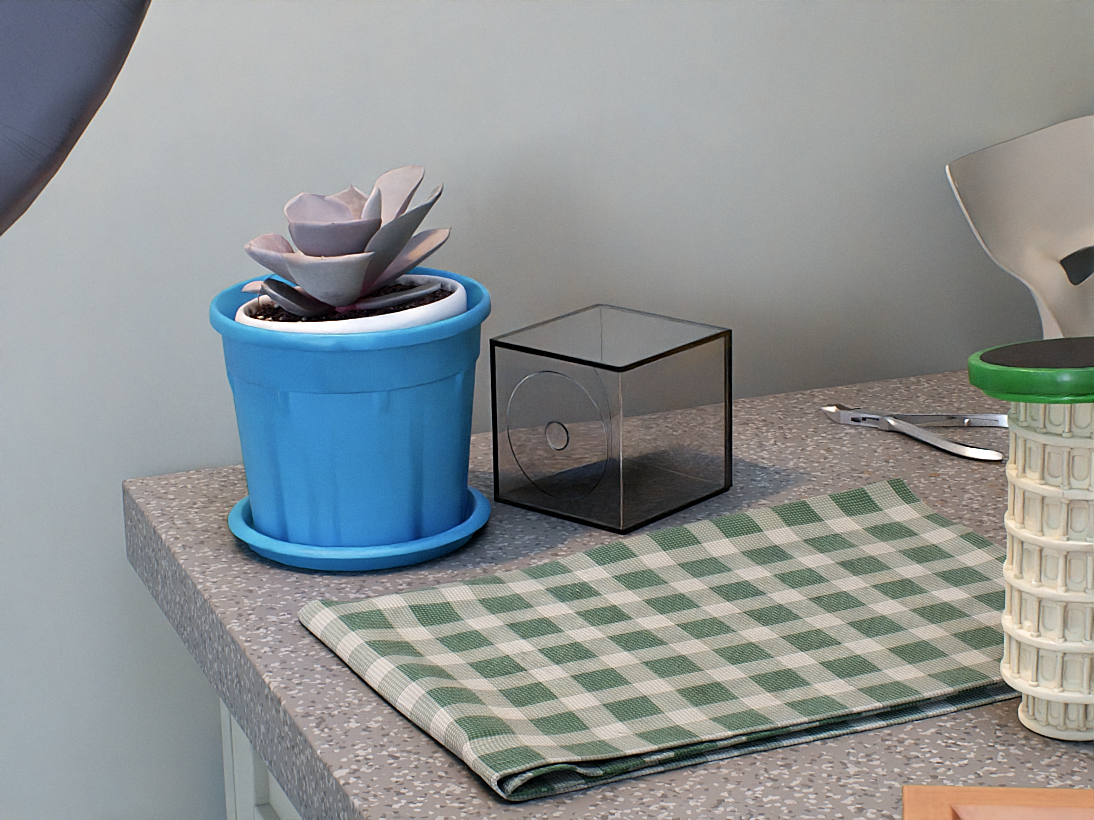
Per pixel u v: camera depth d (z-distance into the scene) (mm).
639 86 1375
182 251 1316
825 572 1156
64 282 1300
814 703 1024
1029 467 982
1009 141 1454
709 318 1423
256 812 1309
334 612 1112
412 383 1165
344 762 998
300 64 1312
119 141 1291
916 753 996
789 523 1206
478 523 1211
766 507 1217
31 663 1344
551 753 975
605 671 1059
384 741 1015
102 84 401
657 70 1376
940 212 1454
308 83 1316
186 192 1309
